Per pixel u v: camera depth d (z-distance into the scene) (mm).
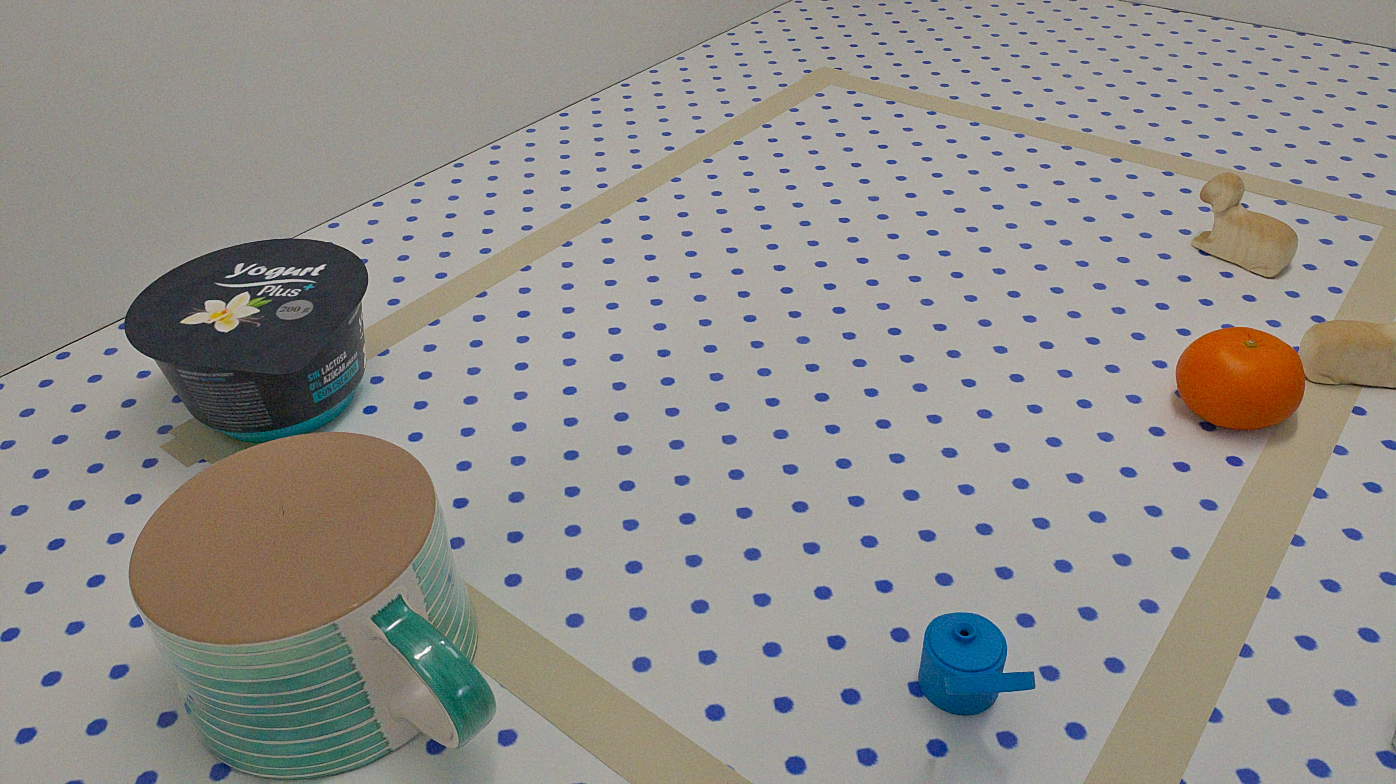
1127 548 423
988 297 571
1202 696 367
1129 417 488
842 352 535
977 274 590
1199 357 470
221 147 590
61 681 388
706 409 502
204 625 319
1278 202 643
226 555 342
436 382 526
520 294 588
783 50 873
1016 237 620
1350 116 737
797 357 533
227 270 501
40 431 505
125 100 540
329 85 629
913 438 481
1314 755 348
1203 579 409
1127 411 491
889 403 501
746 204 663
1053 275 586
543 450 483
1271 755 349
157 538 349
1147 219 632
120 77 534
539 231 644
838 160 708
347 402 510
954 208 650
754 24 925
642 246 626
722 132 749
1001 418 490
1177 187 663
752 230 637
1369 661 377
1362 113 740
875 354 533
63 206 535
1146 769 346
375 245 637
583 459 477
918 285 583
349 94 642
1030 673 328
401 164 692
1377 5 824
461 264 616
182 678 336
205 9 556
